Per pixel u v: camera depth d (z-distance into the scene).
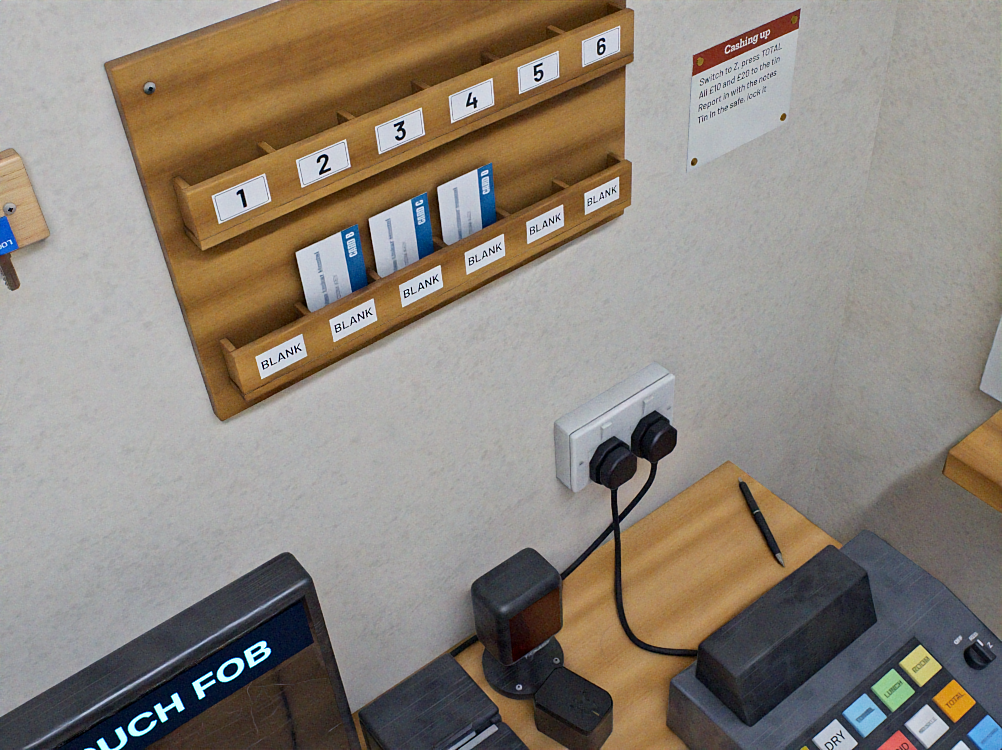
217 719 0.841
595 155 0.976
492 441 1.120
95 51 0.668
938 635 1.115
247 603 0.814
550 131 0.927
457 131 0.829
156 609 0.945
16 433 0.770
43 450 0.792
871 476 1.558
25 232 0.682
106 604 0.906
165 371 0.824
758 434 1.479
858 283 1.409
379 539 1.087
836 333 1.471
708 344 1.283
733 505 1.370
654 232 1.110
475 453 1.112
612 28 0.873
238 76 0.722
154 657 0.783
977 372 1.315
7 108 0.652
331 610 1.097
